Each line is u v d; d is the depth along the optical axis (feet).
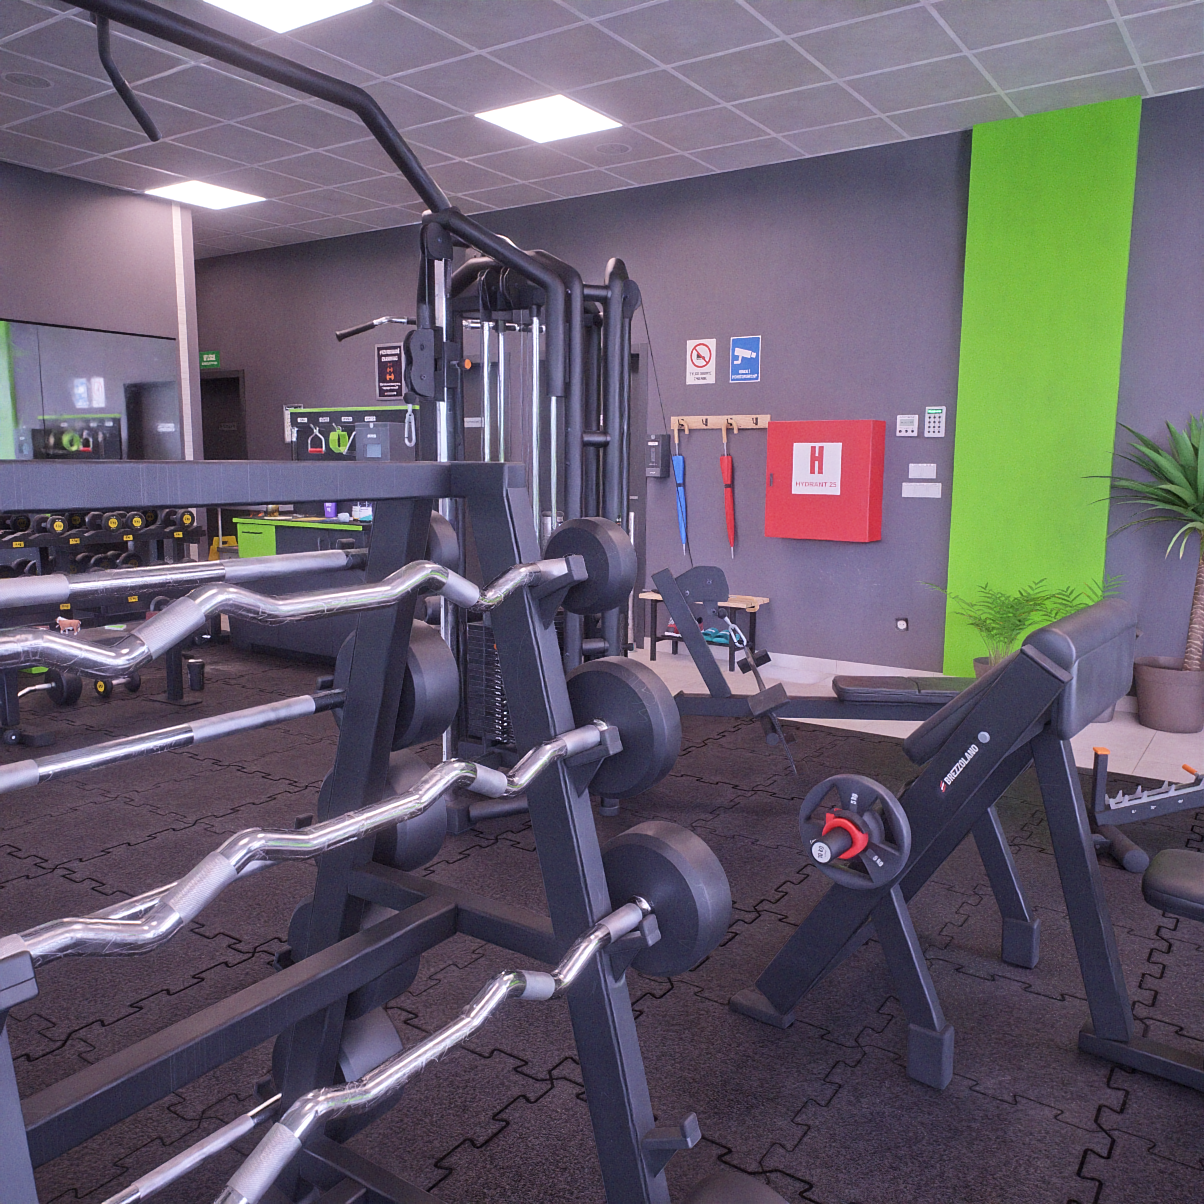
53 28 14.508
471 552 26.908
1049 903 10.182
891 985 8.565
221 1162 6.394
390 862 5.515
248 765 14.509
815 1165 6.391
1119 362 17.411
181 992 8.392
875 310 19.736
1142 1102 7.064
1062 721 6.616
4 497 3.025
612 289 11.715
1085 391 17.697
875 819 6.894
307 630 21.356
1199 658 16.577
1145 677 16.721
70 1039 7.727
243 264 29.970
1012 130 17.913
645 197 22.283
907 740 7.252
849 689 12.858
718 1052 7.580
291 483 3.863
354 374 27.899
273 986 4.082
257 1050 7.580
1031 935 8.807
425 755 15.035
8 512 3.042
